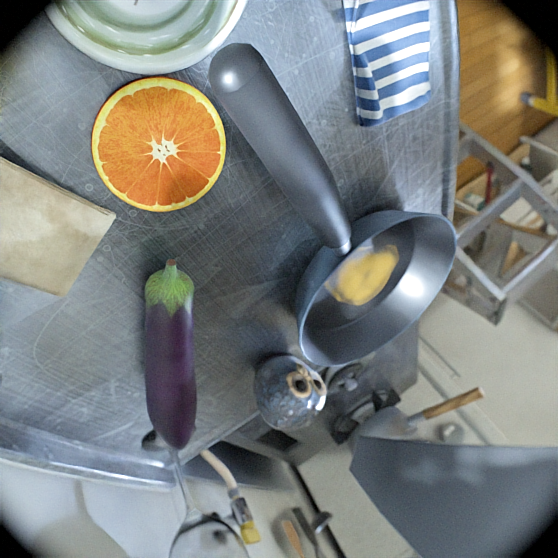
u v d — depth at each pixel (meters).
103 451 0.337
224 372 0.351
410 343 0.688
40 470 0.262
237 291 0.281
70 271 0.192
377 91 0.212
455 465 0.058
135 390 0.301
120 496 0.336
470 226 1.050
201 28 0.137
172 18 0.133
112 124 0.153
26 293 0.192
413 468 0.065
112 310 0.232
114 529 0.296
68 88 0.139
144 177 0.179
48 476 0.268
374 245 0.325
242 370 0.365
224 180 0.210
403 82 0.216
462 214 1.526
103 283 0.215
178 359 0.239
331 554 0.828
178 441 0.300
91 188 0.174
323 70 0.191
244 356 0.349
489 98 1.441
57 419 0.276
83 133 0.155
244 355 0.348
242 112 0.111
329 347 0.376
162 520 0.370
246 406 0.426
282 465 0.957
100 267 0.207
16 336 0.206
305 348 0.326
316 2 0.163
